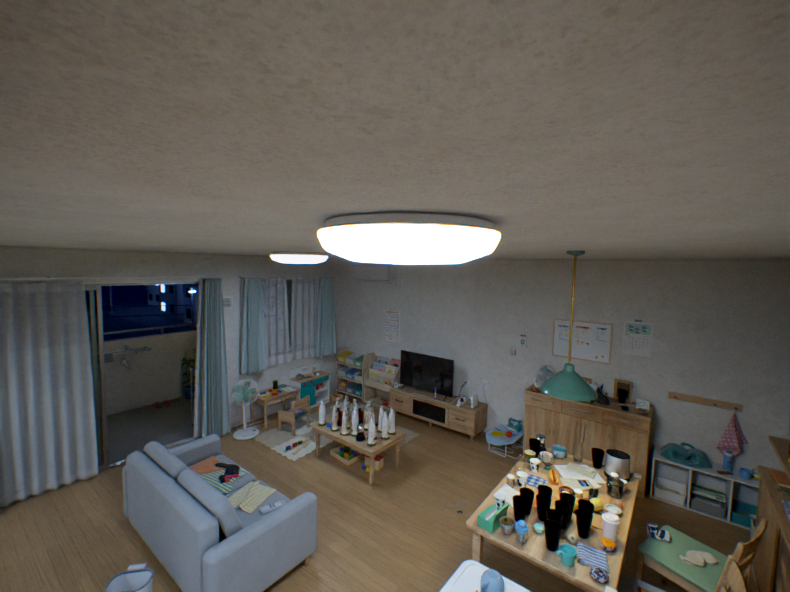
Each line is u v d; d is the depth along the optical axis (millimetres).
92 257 3777
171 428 5034
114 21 184
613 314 4068
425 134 333
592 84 238
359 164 436
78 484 3740
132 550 2898
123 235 1710
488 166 435
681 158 391
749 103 261
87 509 3367
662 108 271
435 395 5146
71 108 290
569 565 1949
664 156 385
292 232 1389
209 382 4632
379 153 392
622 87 241
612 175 467
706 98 254
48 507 3384
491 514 2285
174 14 178
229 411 4856
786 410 3272
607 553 2046
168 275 4345
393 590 2582
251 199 688
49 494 3572
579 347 4292
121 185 581
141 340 5700
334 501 3541
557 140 343
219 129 330
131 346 5601
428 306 5584
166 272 4326
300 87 249
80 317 3700
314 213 862
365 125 314
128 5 172
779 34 185
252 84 246
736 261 3418
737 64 212
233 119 306
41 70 232
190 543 2278
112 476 3889
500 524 2176
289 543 2563
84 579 2627
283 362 5695
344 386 6375
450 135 335
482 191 579
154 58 216
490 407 5035
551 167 435
